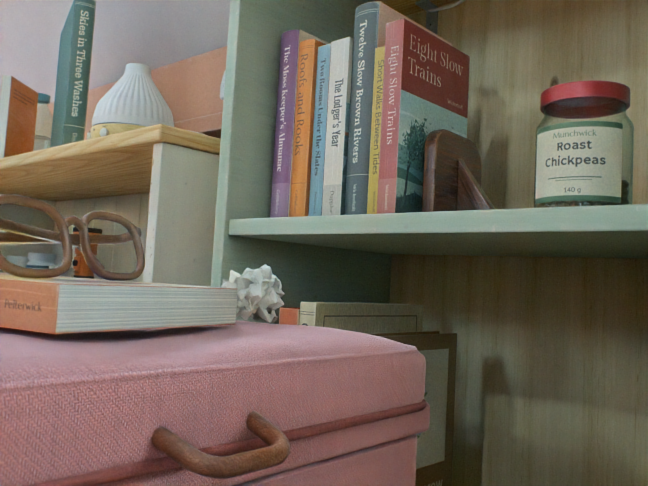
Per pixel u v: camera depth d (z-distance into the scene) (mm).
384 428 385
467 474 853
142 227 1311
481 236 558
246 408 293
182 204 807
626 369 734
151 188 791
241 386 291
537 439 795
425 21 969
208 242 836
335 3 879
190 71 1279
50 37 1495
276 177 760
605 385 747
